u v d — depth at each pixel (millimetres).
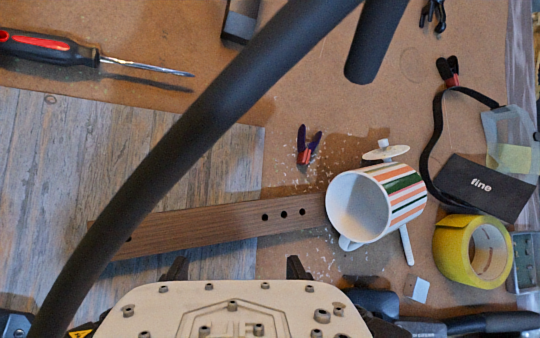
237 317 119
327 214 410
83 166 340
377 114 475
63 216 329
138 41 374
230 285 143
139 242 329
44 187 326
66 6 353
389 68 491
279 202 388
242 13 385
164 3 388
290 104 430
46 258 321
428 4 512
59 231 327
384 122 478
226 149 392
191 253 366
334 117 451
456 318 466
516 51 593
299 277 182
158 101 375
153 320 116
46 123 332
